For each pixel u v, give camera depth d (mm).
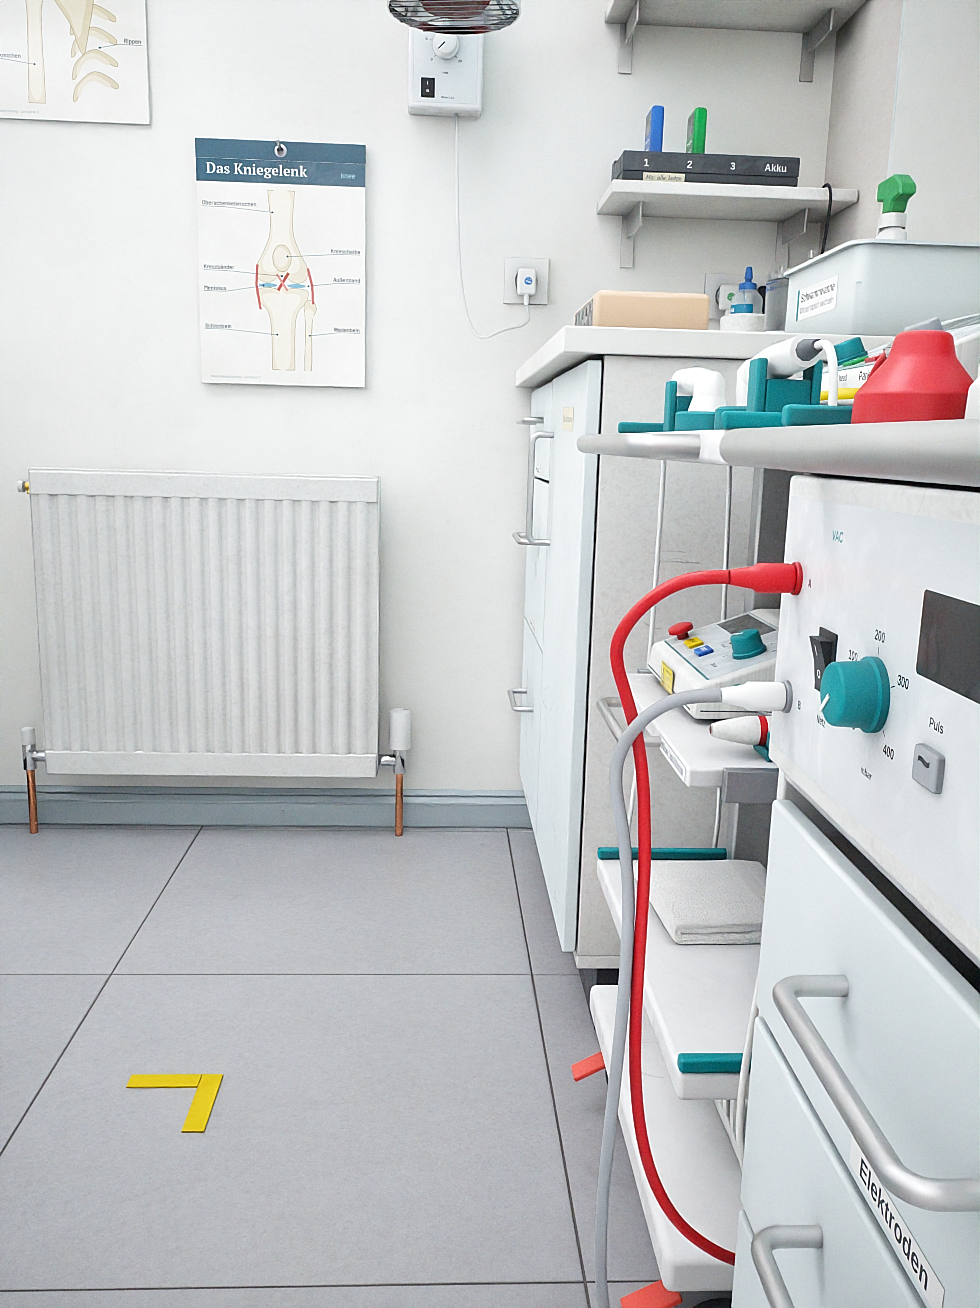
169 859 1970
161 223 1931
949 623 403
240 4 1867
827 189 1796
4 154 1896
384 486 2044
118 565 1950
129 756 2021
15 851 1987
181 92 1890
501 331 1956
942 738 407
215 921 1724
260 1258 1020
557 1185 1132
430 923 1738
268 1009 1464
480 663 2122
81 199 1917
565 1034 1422
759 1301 614
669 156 1796
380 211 1946
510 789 2177
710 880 1129
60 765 2018
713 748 872
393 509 2054
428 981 1551
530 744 1895
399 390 2010
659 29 1909
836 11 1821
